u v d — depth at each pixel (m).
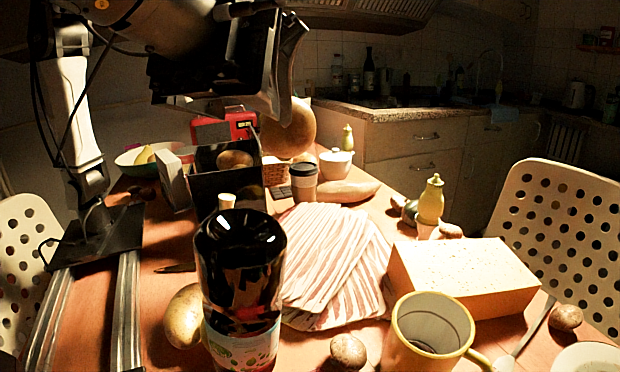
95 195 0.411
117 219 0.490
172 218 0.579
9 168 0.892
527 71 1.626
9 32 0.562
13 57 0.674
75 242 0.406
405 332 0.275
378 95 1.350
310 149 1.025
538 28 1.434
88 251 0.385
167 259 0.445
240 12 0.135
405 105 1.000
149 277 0.399
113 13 0.095
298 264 0.373
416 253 0.344
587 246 0.454
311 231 0.447
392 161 0.989
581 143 1.140
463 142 1.118
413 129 0.969
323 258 0.385
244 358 0.177
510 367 0.223
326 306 0.335
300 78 1.311
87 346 0.263
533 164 0.561
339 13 1.038
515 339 0.257
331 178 0.731
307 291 0.327
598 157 1.246
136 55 0.288
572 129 1.184
